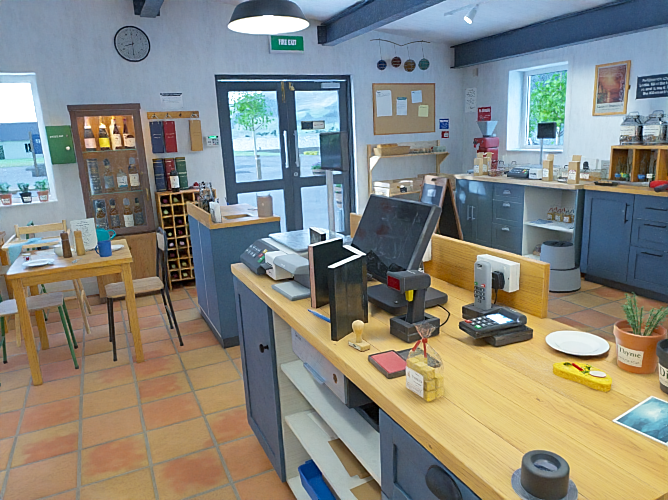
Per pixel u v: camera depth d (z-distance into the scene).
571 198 5.145
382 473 1.132
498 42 5.554
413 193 6.374
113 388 3.023
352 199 6.072
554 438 0.893
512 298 1.532
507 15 4.840
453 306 1.577
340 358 1.257
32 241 3.588
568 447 0.866
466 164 6.554
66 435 2.552
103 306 4.560
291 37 5.249
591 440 0.881
